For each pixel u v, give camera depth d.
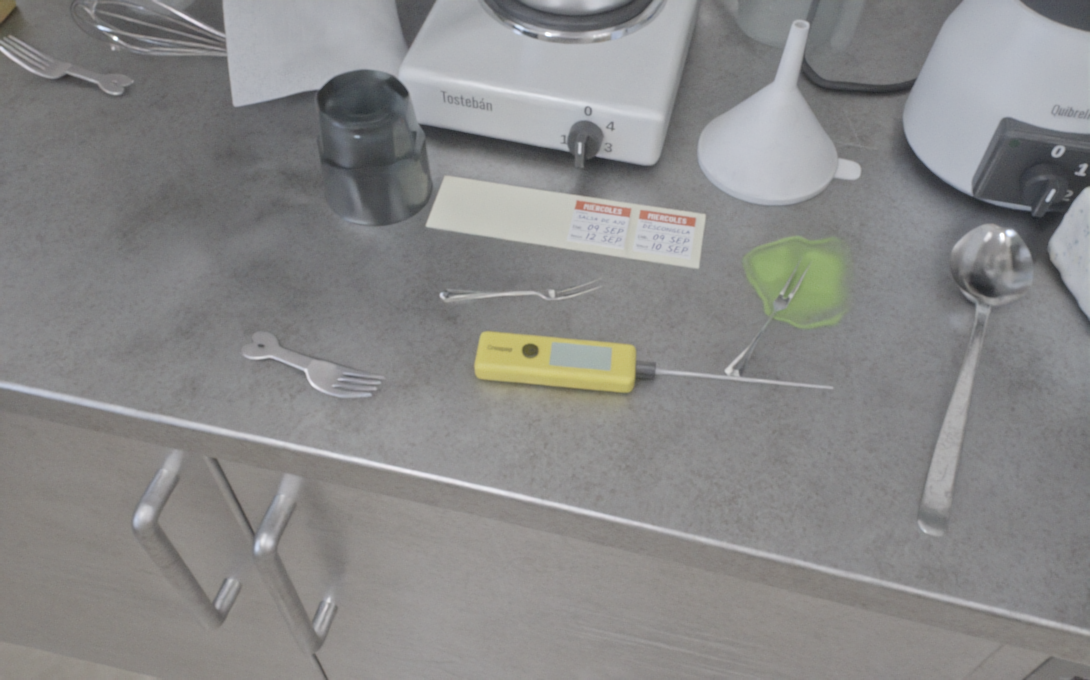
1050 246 0.718
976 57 0.699
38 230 0.715
